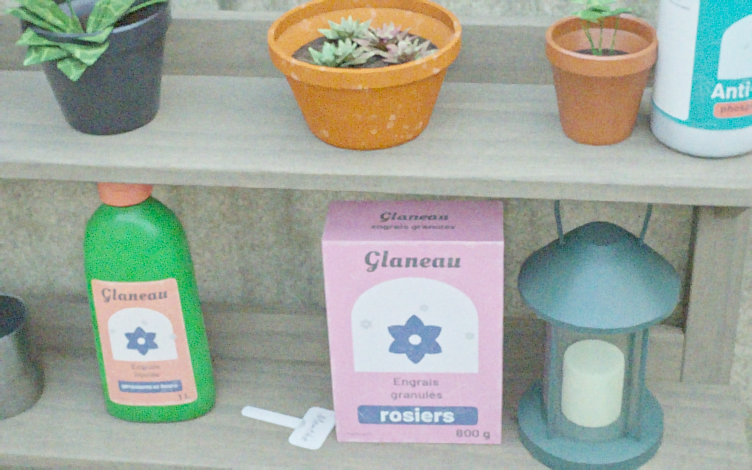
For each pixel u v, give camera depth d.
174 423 1.144
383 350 1.059
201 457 1.106
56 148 0.967
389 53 0.943
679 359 1.156
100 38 0.903
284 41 0.962
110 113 0.965
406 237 1.005
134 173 0.947
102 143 0.971
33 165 0.955
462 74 1.033
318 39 0.988
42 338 1.241
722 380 1.163
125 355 1.101
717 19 0.859
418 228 1.015
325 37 0.990
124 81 0.951
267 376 1.194
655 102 0.929
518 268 1.203
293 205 1.198
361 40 0.959
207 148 0.958
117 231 1.039
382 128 0.929
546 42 0.920
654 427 1.087
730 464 1.076
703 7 0.859
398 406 1.090
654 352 1.156
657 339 1.148
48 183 1.221
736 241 1.083
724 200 0.895
